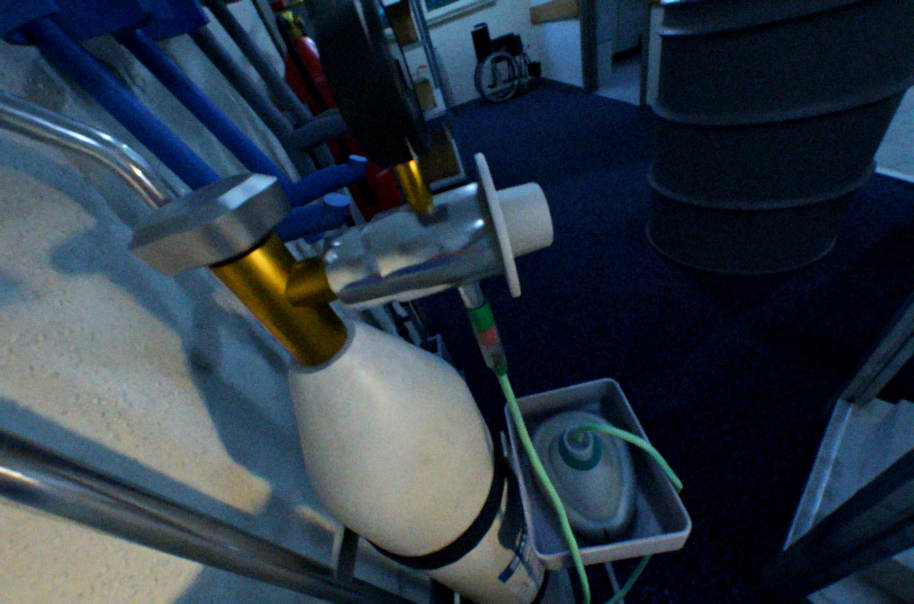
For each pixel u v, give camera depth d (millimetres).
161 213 137
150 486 275
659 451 843
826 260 1135
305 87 679
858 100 808
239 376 397
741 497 731
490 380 1151
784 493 716
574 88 3879
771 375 905
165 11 312
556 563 282
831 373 867
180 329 342
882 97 801
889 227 1165
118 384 274
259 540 209
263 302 159
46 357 237
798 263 1133
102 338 273
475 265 146
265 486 385
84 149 184
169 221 123
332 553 275
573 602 643
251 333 437
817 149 892
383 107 103
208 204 125
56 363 241
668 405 921
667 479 288
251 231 135
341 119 500
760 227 1064
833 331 947
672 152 1133
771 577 552
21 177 254
